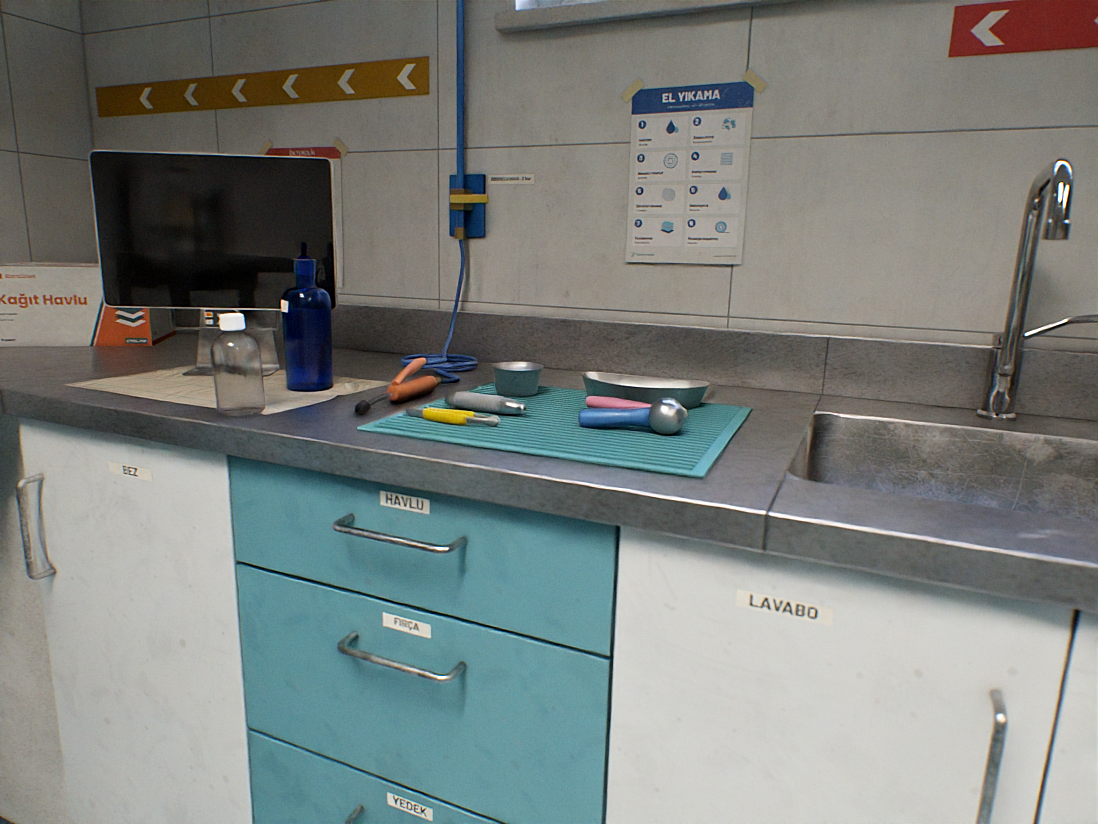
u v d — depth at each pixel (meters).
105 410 1.042
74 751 1.280
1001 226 1.119
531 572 0.825
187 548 1.058
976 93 1.101
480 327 1.505
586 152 1.362
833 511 0.687
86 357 1.452
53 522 1.180
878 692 0.691
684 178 1.296
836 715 0.712
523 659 0.851
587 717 0.830
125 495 1.093
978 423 1.068
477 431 0.919
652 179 1.319
